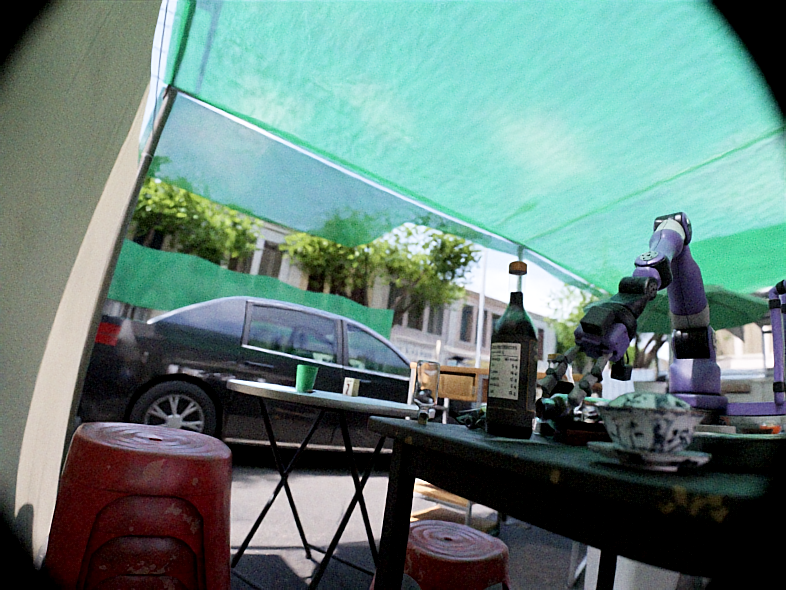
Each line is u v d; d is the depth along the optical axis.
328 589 1.366
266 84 1.729
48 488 1.179
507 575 0.822
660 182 2.199
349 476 3.373
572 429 0.554
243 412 3.006
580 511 0.334
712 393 0.637
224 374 2.983
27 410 0.859
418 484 2.302
